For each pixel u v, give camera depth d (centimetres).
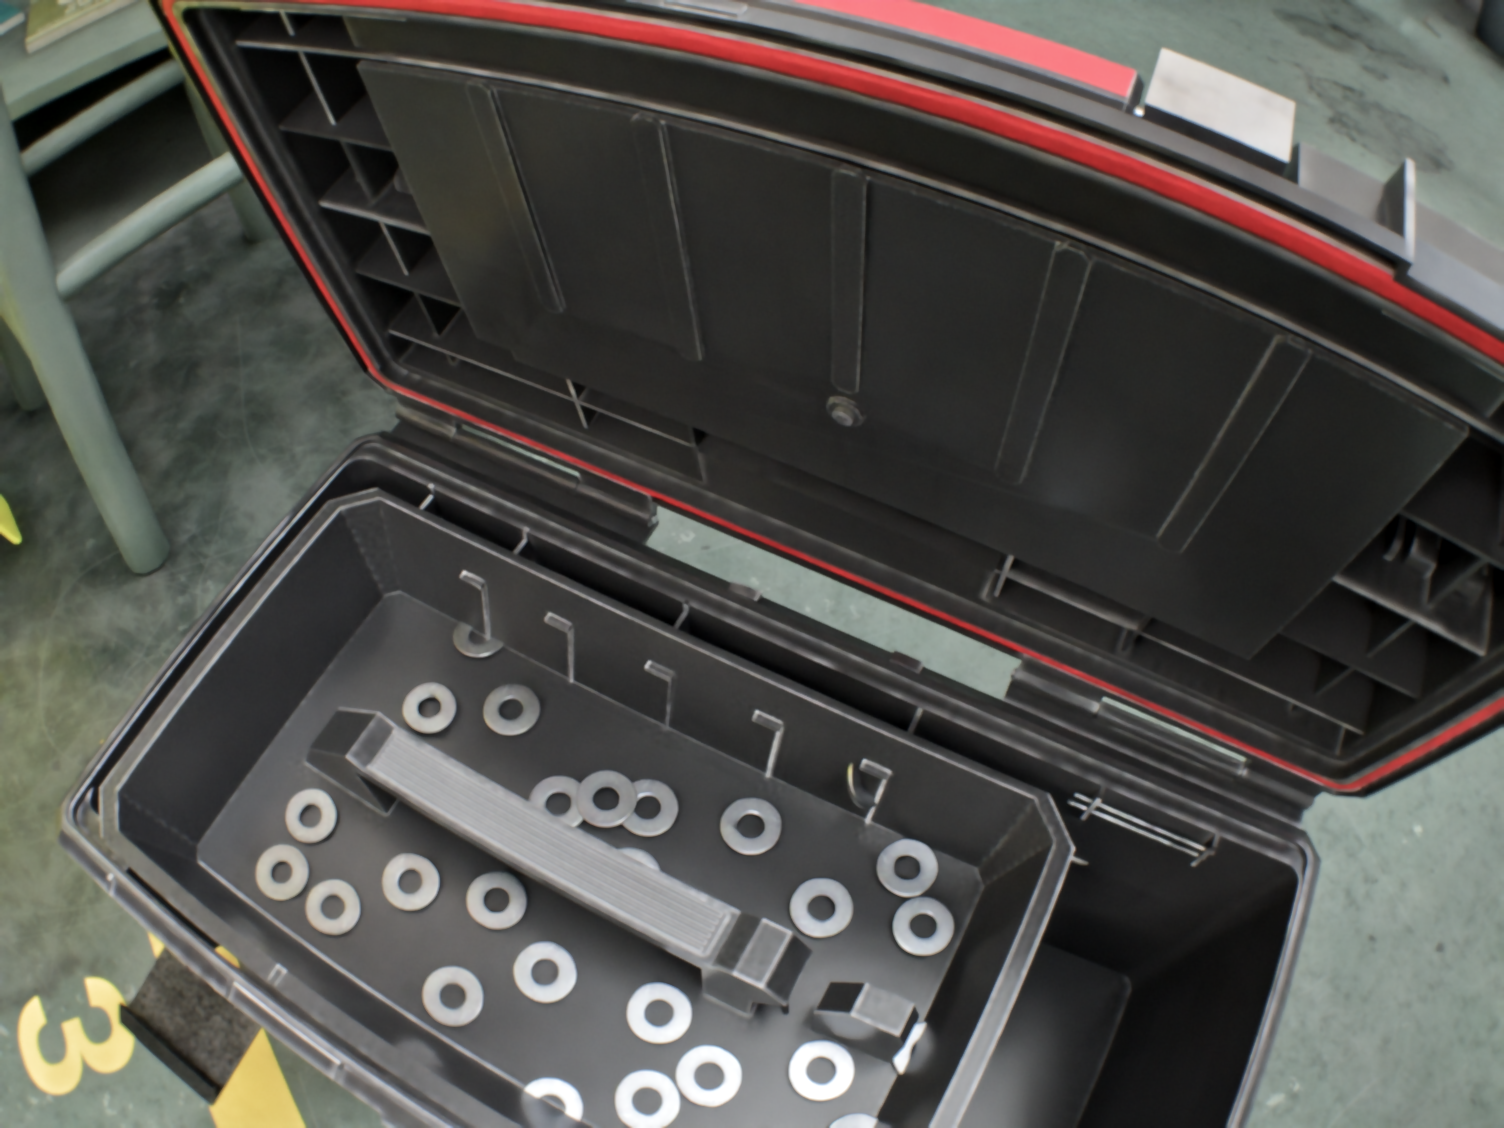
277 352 72.9
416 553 41.9
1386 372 16.8
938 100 16.3
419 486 42.0
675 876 37.2
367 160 30.7
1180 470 23.1
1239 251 17.0
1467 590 22.2
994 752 35.7
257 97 27.4
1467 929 45.7
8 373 66.3
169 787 35.0
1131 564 27.9
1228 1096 27.5
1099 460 24.6
